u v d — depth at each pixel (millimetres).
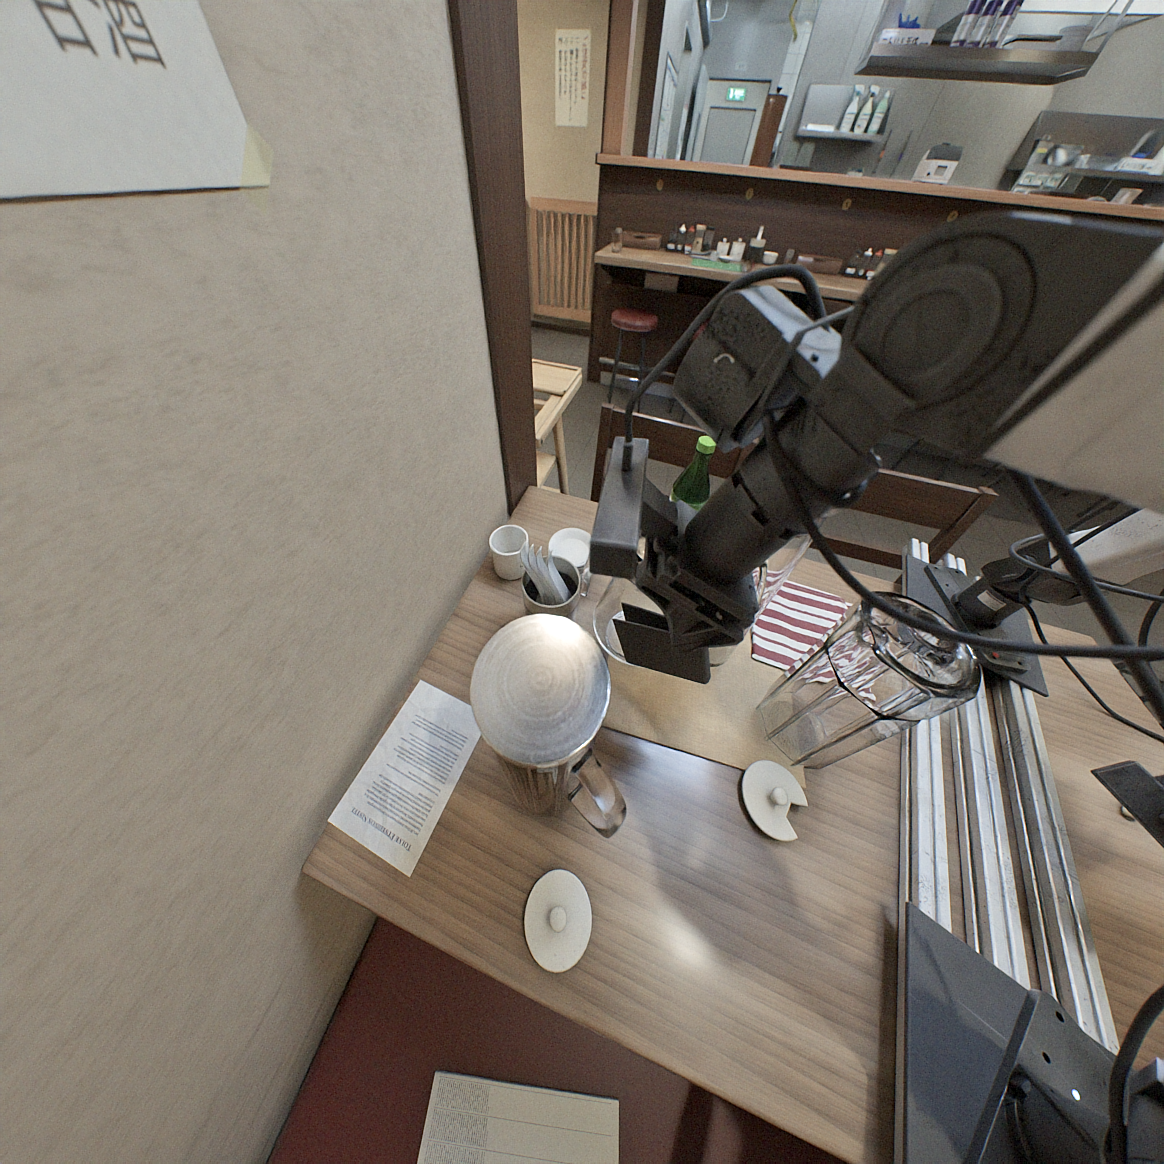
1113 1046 284
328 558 327
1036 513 152
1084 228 88
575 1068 463
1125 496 104
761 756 446
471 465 550
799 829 401
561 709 236
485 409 552
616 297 2488
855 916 355
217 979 306
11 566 156
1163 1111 190
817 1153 428
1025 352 103
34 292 146
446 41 318
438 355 413
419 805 398
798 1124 273
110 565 187
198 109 178
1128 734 490
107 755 202
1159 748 479
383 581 410
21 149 134
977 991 298
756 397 181
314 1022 463
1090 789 441
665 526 236
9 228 137
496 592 596
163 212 176
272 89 207
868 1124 274
